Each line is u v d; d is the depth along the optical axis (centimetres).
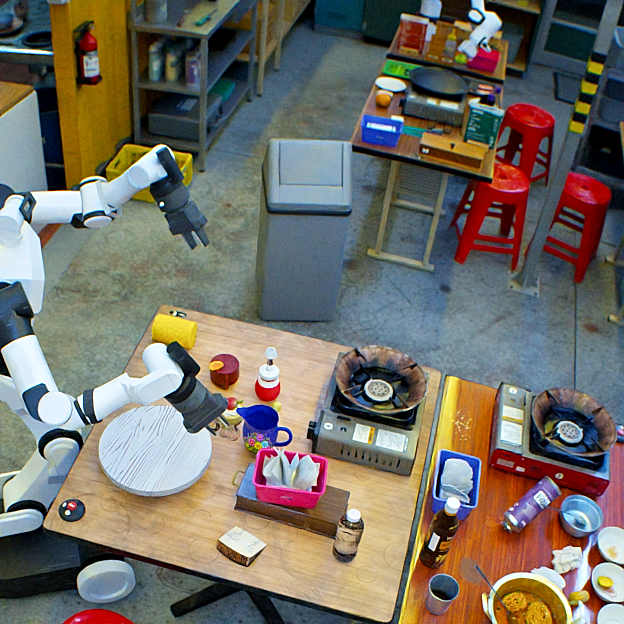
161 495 216.6
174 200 204.9
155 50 405.4
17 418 339.2
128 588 288.2
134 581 285.9
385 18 552.2
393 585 212.9
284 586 211.1
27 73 525.4
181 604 289.5
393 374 244.8
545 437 228.4
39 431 248.5
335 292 366.5
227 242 413.7
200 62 413.9
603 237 444.2
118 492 224.9
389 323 384.4
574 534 225.1
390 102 369.0
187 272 398.0
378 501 227.8
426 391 232.5
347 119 500.1
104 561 278.7
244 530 220.0
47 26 382.8
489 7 565.0
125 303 382.8
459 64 404.4
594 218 388.0
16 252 195.8
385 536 221.4
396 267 409.9
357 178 457.5
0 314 184.0
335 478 231.5
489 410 253.0
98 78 355.0
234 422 238.6
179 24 384.5
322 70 542.9
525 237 435.8
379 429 230.3
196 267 400.6
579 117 326.4
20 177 376.0
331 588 211.5
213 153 465.2
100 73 383.9
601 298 409.9
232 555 212.9
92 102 391.2
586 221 389.6
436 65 402.1
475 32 366.0
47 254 402.2
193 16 396.4
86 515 220.1
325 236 340.5
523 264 403.7
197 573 212.7
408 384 238.9
